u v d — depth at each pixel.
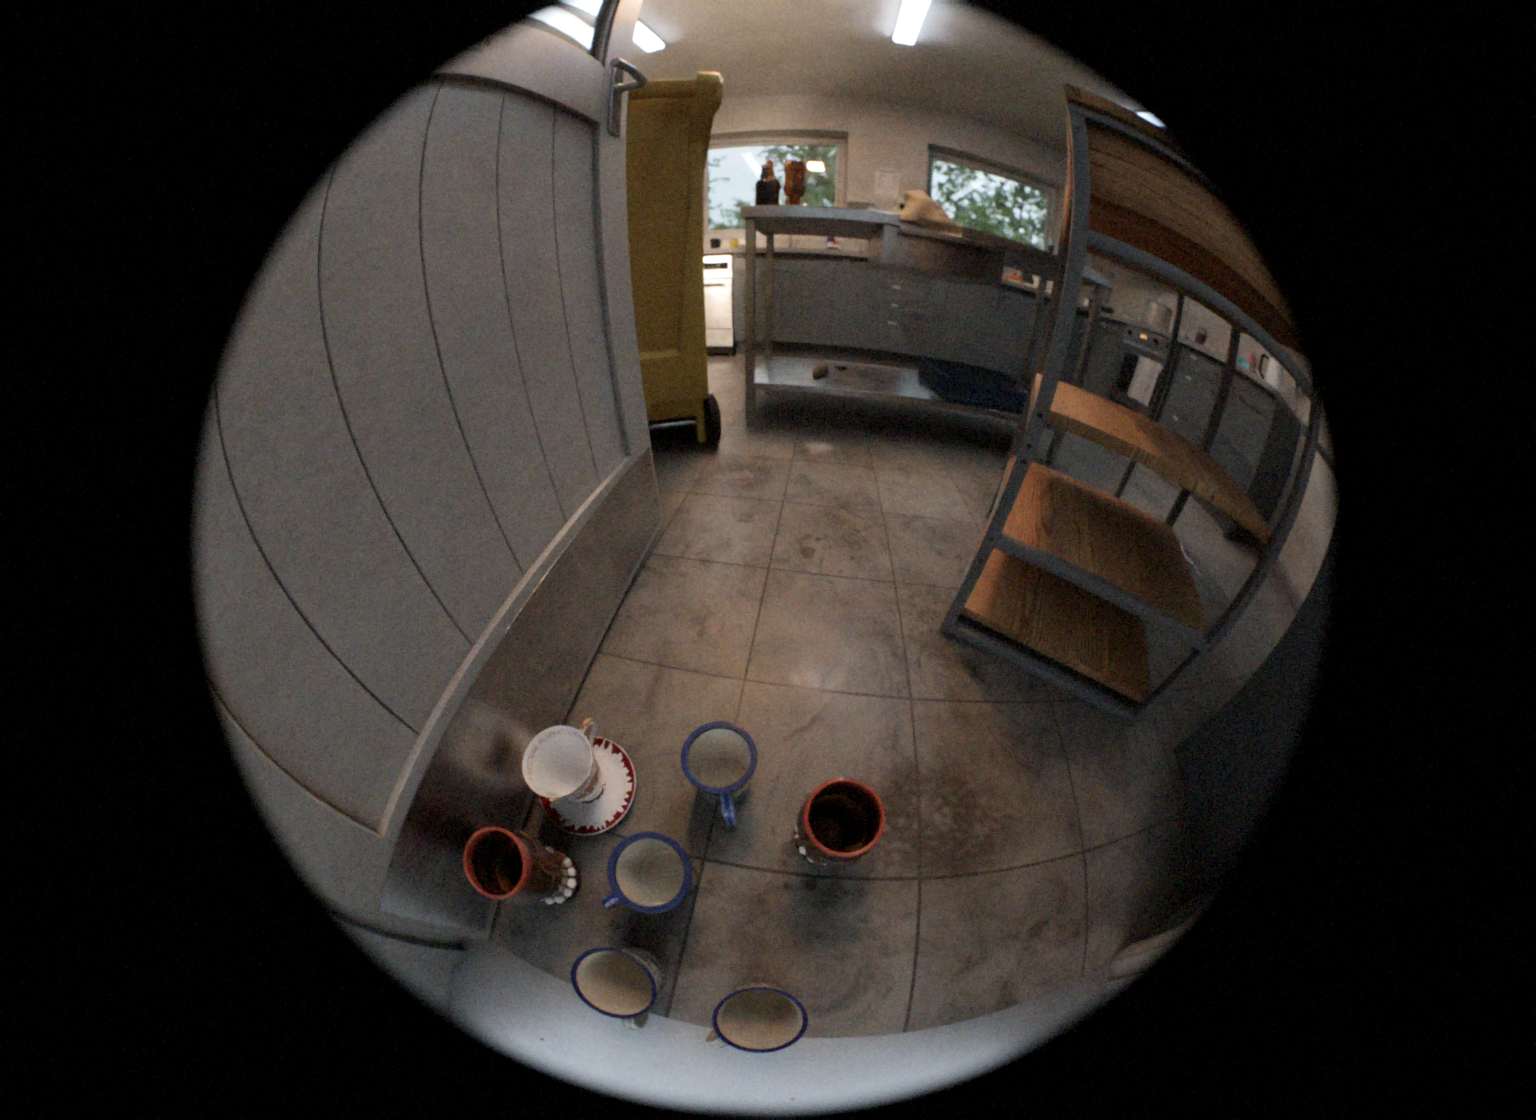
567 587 0.540
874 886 0.357
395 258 0.165
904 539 0.954
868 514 1.046
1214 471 0.352
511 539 0.420
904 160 2.038
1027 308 2.209
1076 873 0.300
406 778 0.214
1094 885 0.269
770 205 0.999
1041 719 0.532
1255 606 0.642
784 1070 0.124
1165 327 1.381
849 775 0.490
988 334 2.426
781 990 0.205
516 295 0.347
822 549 0.916
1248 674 0.448
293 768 0.088
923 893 0.339
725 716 0.568
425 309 0.225
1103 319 1.941
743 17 0.643
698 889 0.356
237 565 0.072
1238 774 0.189
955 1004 0.186
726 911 0.334
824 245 2.669
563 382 0.490
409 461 0.253
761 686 0.615
